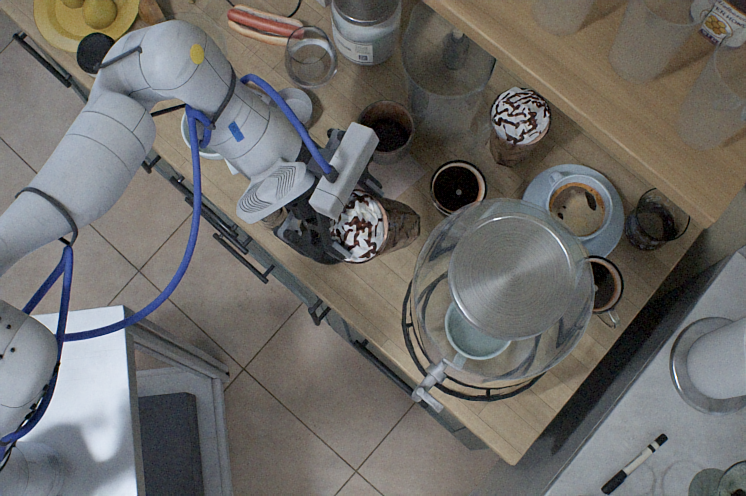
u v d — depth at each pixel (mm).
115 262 2318
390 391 2234
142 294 2299
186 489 1947
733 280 1351
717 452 1296
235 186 1399
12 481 1105
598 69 890
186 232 2331
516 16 904
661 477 1291
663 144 872
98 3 1424
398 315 1351
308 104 1417
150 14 1414
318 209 862
